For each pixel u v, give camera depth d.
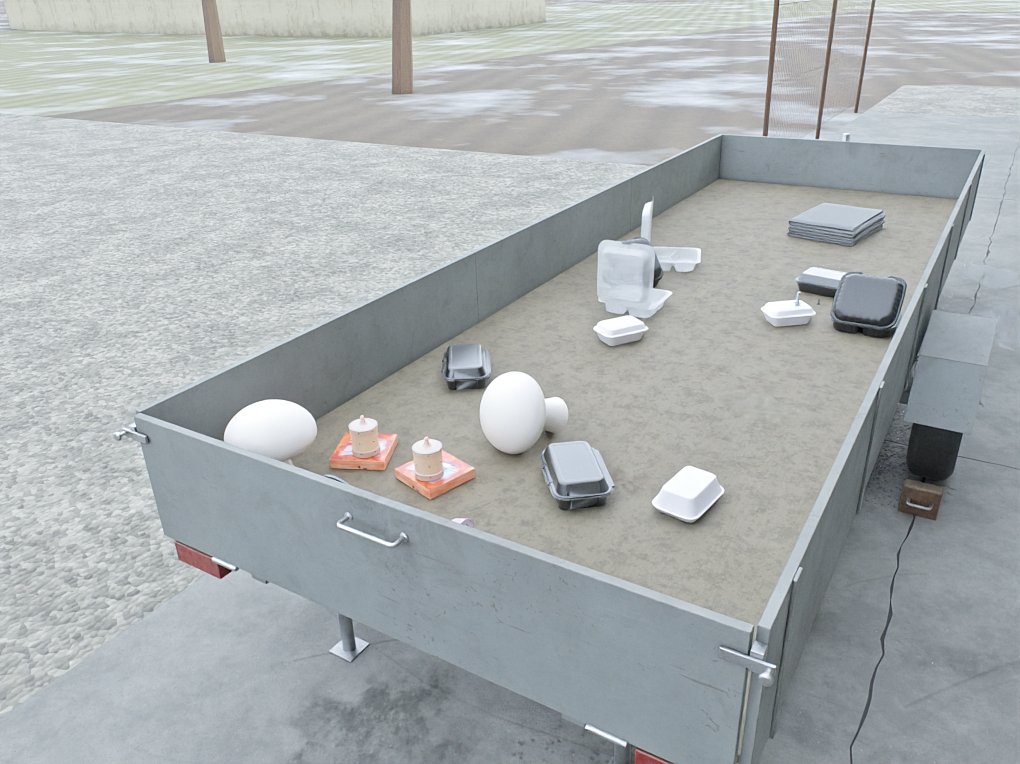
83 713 2.135
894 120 10.519
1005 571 2.533
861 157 4.823
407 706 2.124
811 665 2.210
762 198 4.801
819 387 2.559
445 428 2.391
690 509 1.912
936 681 2.147
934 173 4.658
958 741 1.977
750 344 2.878
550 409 2.279
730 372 2.676
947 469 2.809
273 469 1.695
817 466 2.145
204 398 2.084
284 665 2.267
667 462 2.185
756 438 2.285
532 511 1.999
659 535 1.897
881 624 2.342
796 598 1.352
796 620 1.472
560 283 3.531
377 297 2.603
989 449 3.184
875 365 2.692
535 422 2.146
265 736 2.051
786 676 1.516
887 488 2.963
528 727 2.052
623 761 1.867
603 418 2.418
